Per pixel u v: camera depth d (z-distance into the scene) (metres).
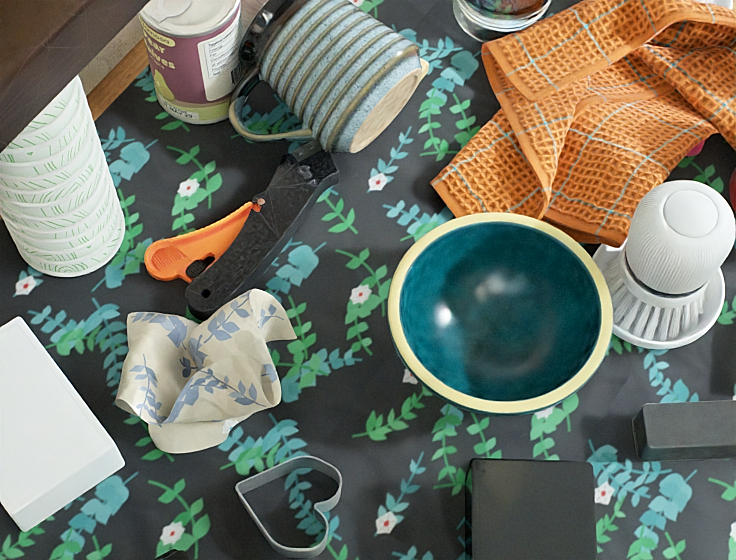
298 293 0.925
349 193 0.962
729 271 0.948
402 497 0.865
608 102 0.979
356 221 0.952
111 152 0.967
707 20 0.963
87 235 0.887
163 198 0.953
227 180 0.962
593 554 0.803
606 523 0.863
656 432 0.862
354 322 0.917
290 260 0.936
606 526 0.863
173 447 0.861
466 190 0.954
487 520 0.809
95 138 0.833
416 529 0.856
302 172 0.947
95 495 0.856
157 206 0.950
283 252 0.938
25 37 0.313
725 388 0.909
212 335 0.843
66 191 0.830
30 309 0.910
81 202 0.851
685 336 0.917
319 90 0.899
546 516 0.811
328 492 0.864
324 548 0.848
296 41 0.899
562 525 0.809
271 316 0.883
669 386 0.907
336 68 0.892
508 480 0.820
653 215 0.827
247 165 0.968
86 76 0.970
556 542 0.805
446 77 1.010
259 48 0.914
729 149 0.993
